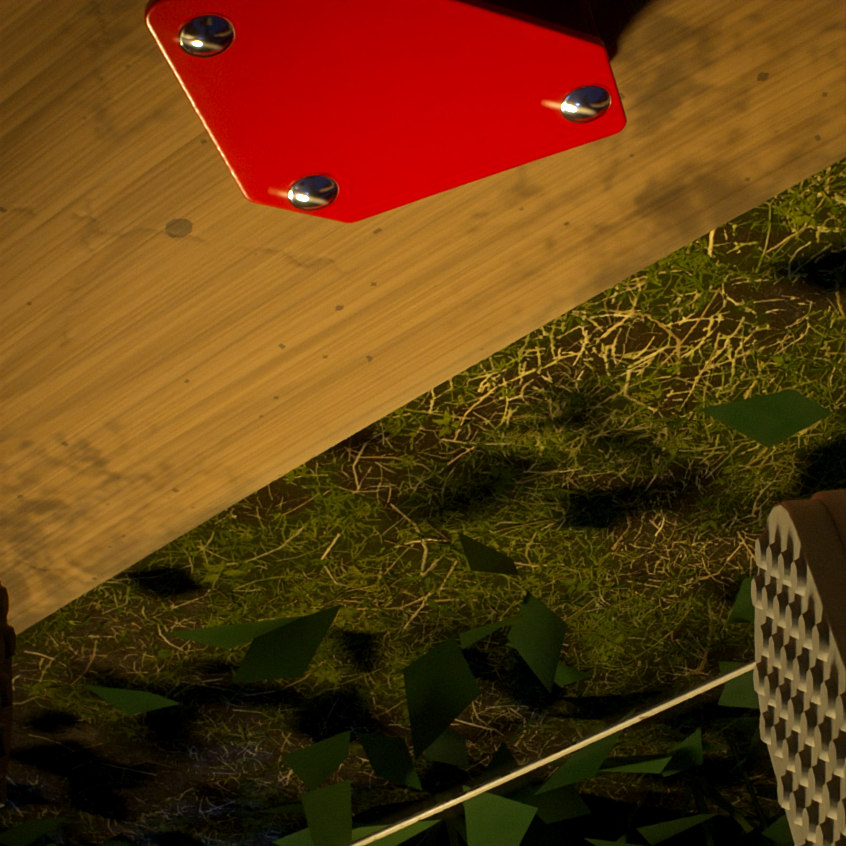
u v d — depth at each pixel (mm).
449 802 463
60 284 305
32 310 309
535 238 327
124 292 311
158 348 327
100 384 331
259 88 260
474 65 267
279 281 320
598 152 311
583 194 320
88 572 383
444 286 332
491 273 332
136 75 269
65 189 286
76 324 315
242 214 302
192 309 320
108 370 328
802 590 140
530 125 281
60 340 317
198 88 257
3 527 361
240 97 261
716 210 332
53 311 310
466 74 268
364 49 259
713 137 315
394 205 289
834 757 129
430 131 277
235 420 351
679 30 290
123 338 322
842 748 128
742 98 308
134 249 303
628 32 288
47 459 346
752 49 298
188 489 366
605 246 333
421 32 259
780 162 324
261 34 251
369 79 264
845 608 134
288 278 319
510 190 314
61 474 351
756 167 324
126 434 346
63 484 354
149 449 352
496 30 262
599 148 310
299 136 271
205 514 375
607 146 310
